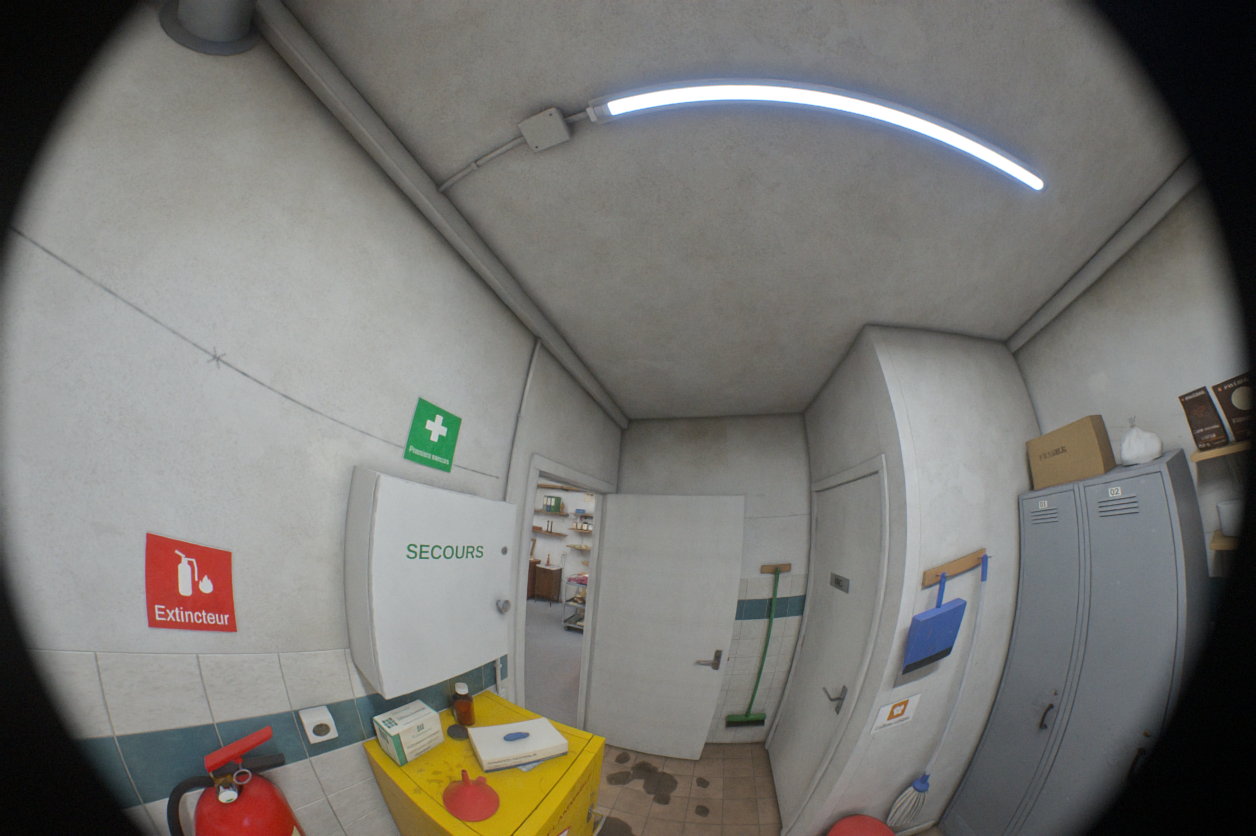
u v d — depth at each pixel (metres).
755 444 1.679
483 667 0.540
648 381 1.447
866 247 0.464
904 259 0.424
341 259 0.293
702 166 0.418
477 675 0.504
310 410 0.277
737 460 1.683
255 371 0.163
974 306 0.370
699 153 0.387
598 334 1.095
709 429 1.820
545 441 1.061
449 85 0.189
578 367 1.269
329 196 0.208
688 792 0.415
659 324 1.001
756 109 0.248
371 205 0.314
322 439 0.300
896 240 0.387
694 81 0.208
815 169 0.330
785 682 0.950
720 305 0.859
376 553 0.278
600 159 0.429
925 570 0.382
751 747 0.705
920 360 0.612
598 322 1.021
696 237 0.619
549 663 2.100
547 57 0.179
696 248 0.655
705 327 0.984
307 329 0.257
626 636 1.293
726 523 1.381
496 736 0.279
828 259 0.561
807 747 0.359
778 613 1.209
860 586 0.659
